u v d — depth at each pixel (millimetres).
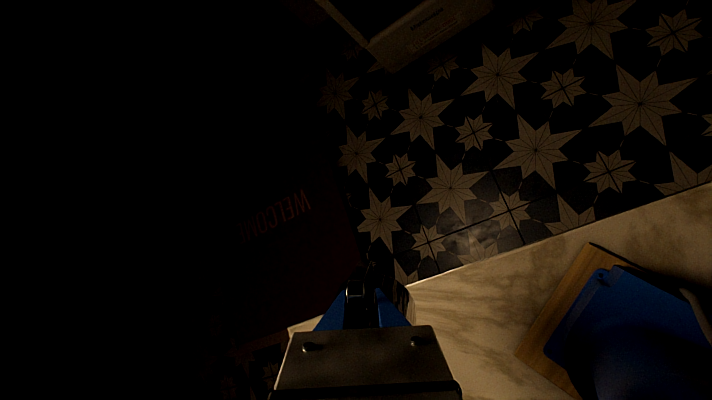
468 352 510
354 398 143
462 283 521
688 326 338
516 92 1208
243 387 1674
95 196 1847
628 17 1074
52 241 2130
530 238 1151
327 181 1538
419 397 142
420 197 1338
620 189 1048
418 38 1200
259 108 1774
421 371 158
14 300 1920
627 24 1074
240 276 1735
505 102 1222
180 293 1944
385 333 190
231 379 1714
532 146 1170
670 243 414
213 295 1821
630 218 434
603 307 370
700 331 333
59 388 1975
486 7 1166
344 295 280
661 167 1008
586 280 442
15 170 1738
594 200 1077
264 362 1627
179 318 1931
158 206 2102
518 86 1206
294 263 1586
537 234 1142
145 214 1878
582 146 1103
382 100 1450
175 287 1968
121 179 1845
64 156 1759
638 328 343
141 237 2157
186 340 1890
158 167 2125
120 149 1820
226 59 1925
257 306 1668
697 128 978
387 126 1429
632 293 360
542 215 1140
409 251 1341
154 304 2044
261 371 1631
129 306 2157
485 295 505
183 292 1933
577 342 378
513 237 1175
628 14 1075
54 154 1603
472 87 1280
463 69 1301
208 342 1810
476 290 511
